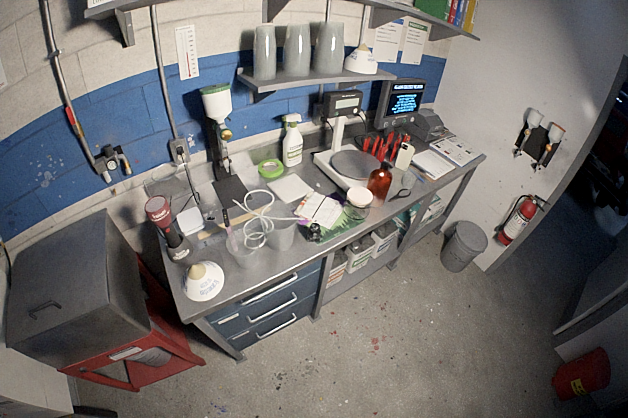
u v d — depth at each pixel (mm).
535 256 2008
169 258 738
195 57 682
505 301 1639
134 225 950
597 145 3218
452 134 1681
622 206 2979
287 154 1107
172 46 610
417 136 1527
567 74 767
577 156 903
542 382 1056
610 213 2977
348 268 1524
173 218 878
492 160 1502
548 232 2303
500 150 1415
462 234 1677
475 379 1198
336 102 944
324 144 1332
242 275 742
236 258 785
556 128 899
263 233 851
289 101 1056
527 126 1161
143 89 644
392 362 1337
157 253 1137
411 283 1774
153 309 1284
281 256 808
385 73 987
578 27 546
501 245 1639
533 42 861
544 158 1077
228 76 814
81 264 565
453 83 1521
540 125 1074
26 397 276
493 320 1521
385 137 1434
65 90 420
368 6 889
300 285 1048
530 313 1530
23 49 244
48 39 282
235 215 919
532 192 1285
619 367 578
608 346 733
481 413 1007
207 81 778
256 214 907
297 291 1076
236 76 833
